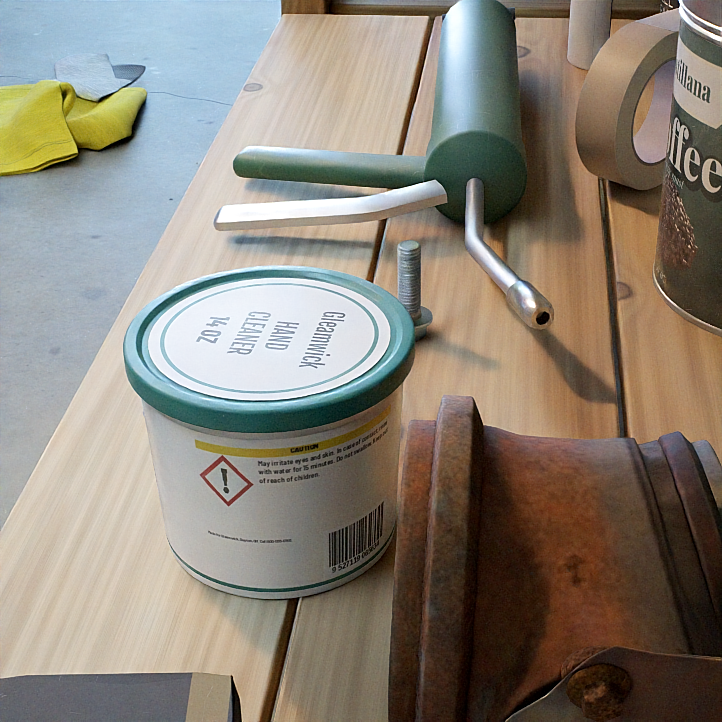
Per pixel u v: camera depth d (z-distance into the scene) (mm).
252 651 495
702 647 375
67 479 588
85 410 634
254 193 841
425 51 1106
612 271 760
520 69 1025
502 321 698
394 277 742
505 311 707
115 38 1891
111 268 1294
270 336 509
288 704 472
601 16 995
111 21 1958
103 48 1855
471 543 385
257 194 839
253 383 481
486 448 413
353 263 757
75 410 635
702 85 639
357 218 757
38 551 546
